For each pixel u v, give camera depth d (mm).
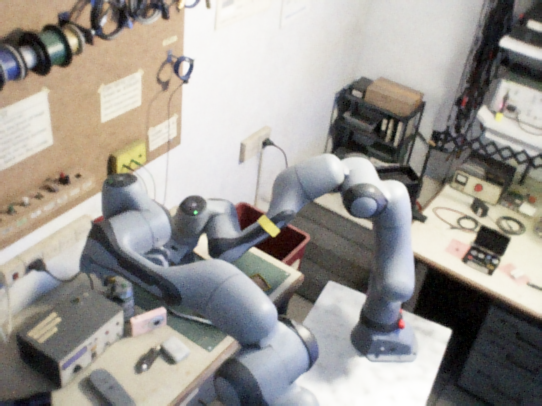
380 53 3106
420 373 2125
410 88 3020
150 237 1374
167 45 1913
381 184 1820
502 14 2571
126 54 1786
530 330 2592
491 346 2737
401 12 2954
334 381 2062
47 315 1755
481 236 2540
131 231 1347
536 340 2598
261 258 2182
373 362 2138
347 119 3130
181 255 1858
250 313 1205
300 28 2567
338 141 3418
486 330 2713
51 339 1696
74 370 1715
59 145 1722
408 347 2142
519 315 2609
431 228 2659
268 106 2622
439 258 2520
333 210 2938
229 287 1234
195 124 2243
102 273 1562
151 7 1788
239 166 2635
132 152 1949
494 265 2496
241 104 2441
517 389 2764
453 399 2938
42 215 1670
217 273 1258
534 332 2586
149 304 1969
